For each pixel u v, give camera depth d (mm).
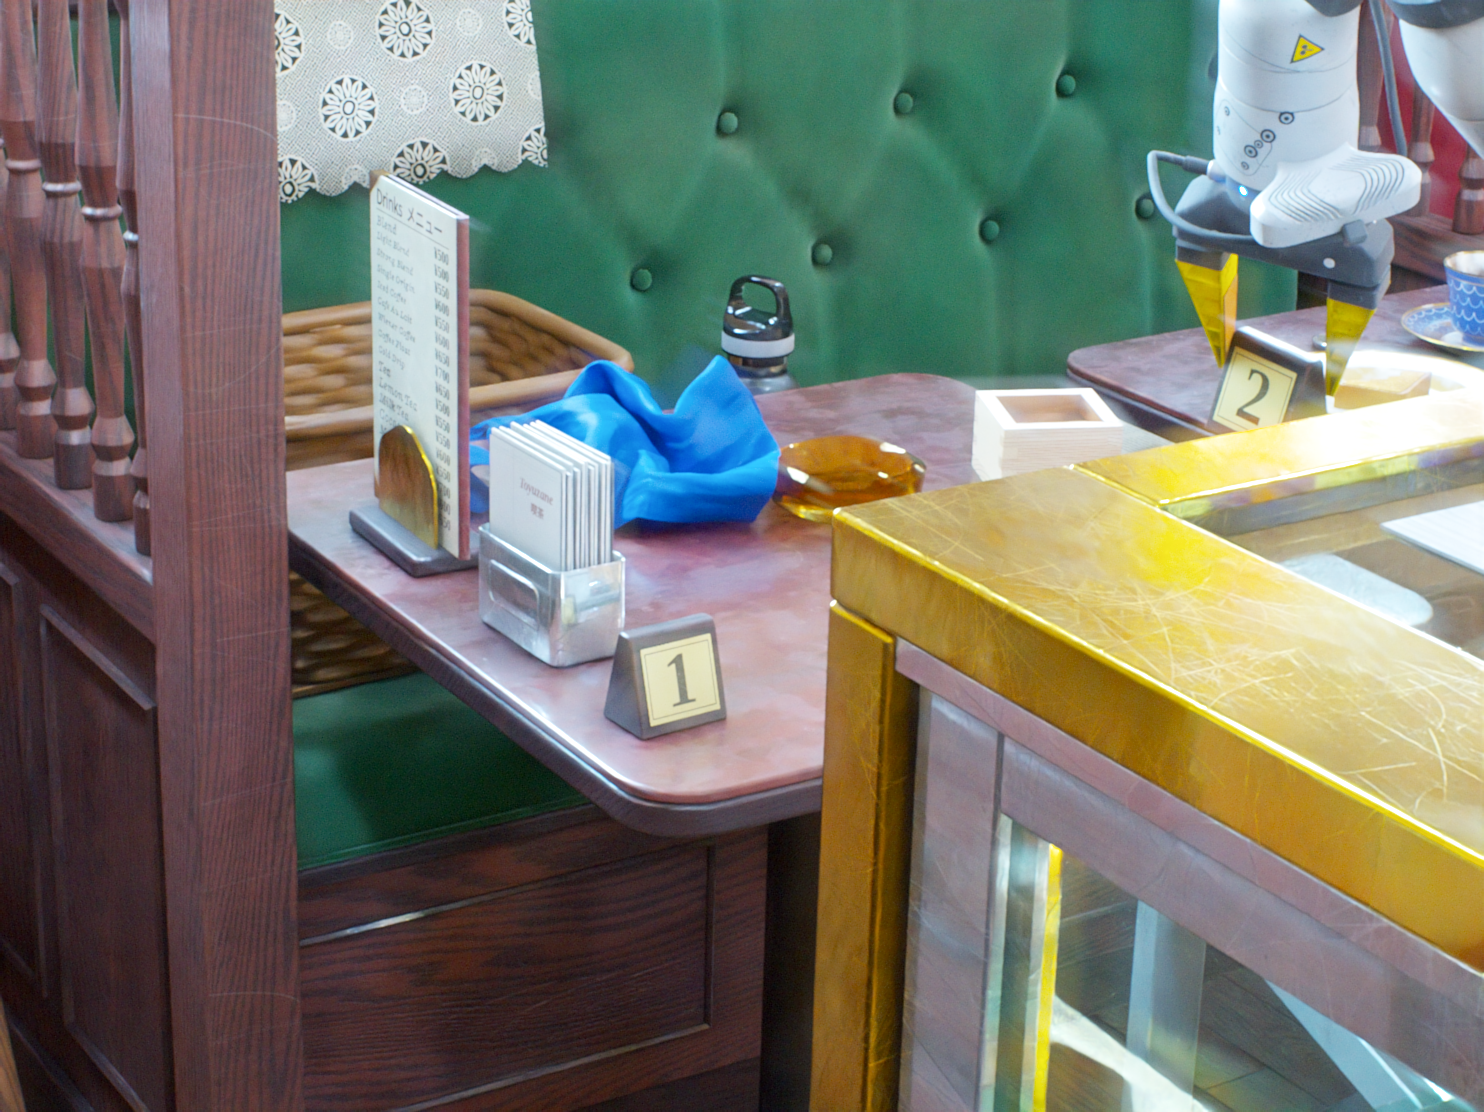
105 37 2049
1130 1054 1704
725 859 2457
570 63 2671
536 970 2390
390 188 1991
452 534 1988
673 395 2785
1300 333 2573
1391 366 2433
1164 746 543
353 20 2558
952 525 615
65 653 2282
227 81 1876
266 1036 2111
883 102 2851
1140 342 2535
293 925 2094
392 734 2299
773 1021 2175
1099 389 2447
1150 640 561
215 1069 2097
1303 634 565
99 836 2286
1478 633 2860
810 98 2802
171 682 2031
